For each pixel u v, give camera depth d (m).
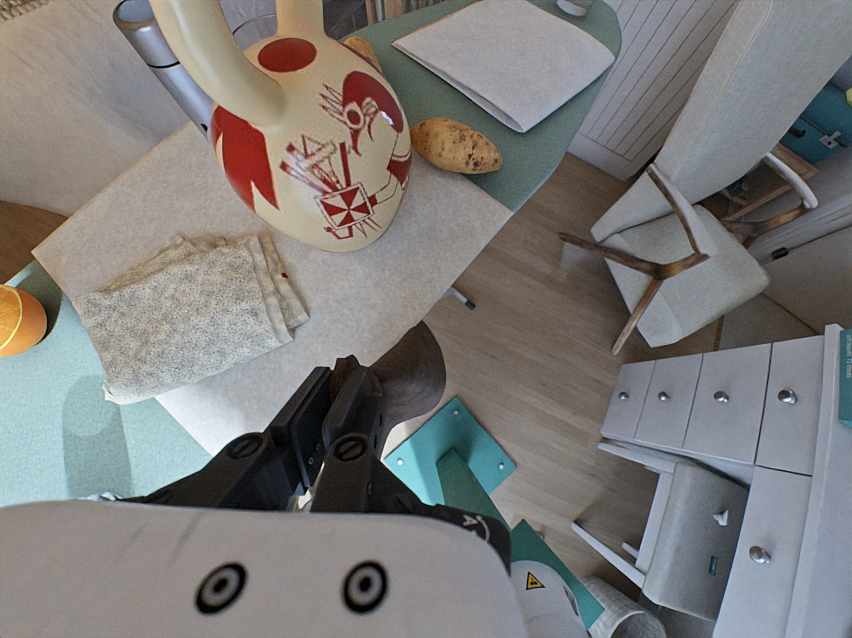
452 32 0.354
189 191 0.268
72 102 0.598
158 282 0.212
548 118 0.345
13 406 0.205
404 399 0.209
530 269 1.306
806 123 0.932
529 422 1.150
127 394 0.195
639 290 1.028
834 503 0.433
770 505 0.513
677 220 1.062
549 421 1.160
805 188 0.823
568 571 0.338
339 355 0.250
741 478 0.718
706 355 0.844
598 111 1.217
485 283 1.264
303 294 0.258
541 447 1.133
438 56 0.333
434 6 0.376
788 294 1.362
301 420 0.081
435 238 0.286
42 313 0.212
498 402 1.154
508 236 1.332
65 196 0.728
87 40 0.593
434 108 0.327
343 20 1.334
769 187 1.341
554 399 1.183
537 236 1.351
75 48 0.582
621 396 1.107
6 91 0.537
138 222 0.255
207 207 0.266
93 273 0.238
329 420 0.077
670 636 0.868
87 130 0.646
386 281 0.270
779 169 0.856
